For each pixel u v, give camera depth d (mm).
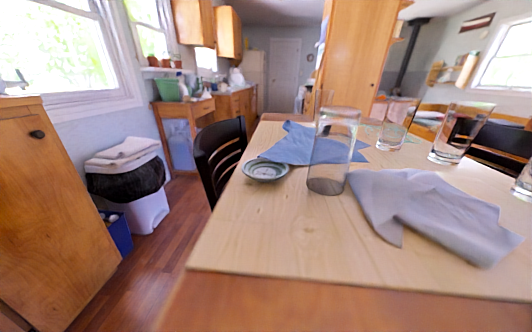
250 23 4828
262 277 189
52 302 729
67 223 766
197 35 2023
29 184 641
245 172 340
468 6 3357
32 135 639
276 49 5131
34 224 660
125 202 1142
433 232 230
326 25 1716
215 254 209
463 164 456
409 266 202
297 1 3349
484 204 306
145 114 1662
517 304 172
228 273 192
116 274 1086
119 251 1129
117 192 1094
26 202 636
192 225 1455
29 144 634
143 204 1263
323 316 159
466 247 208
